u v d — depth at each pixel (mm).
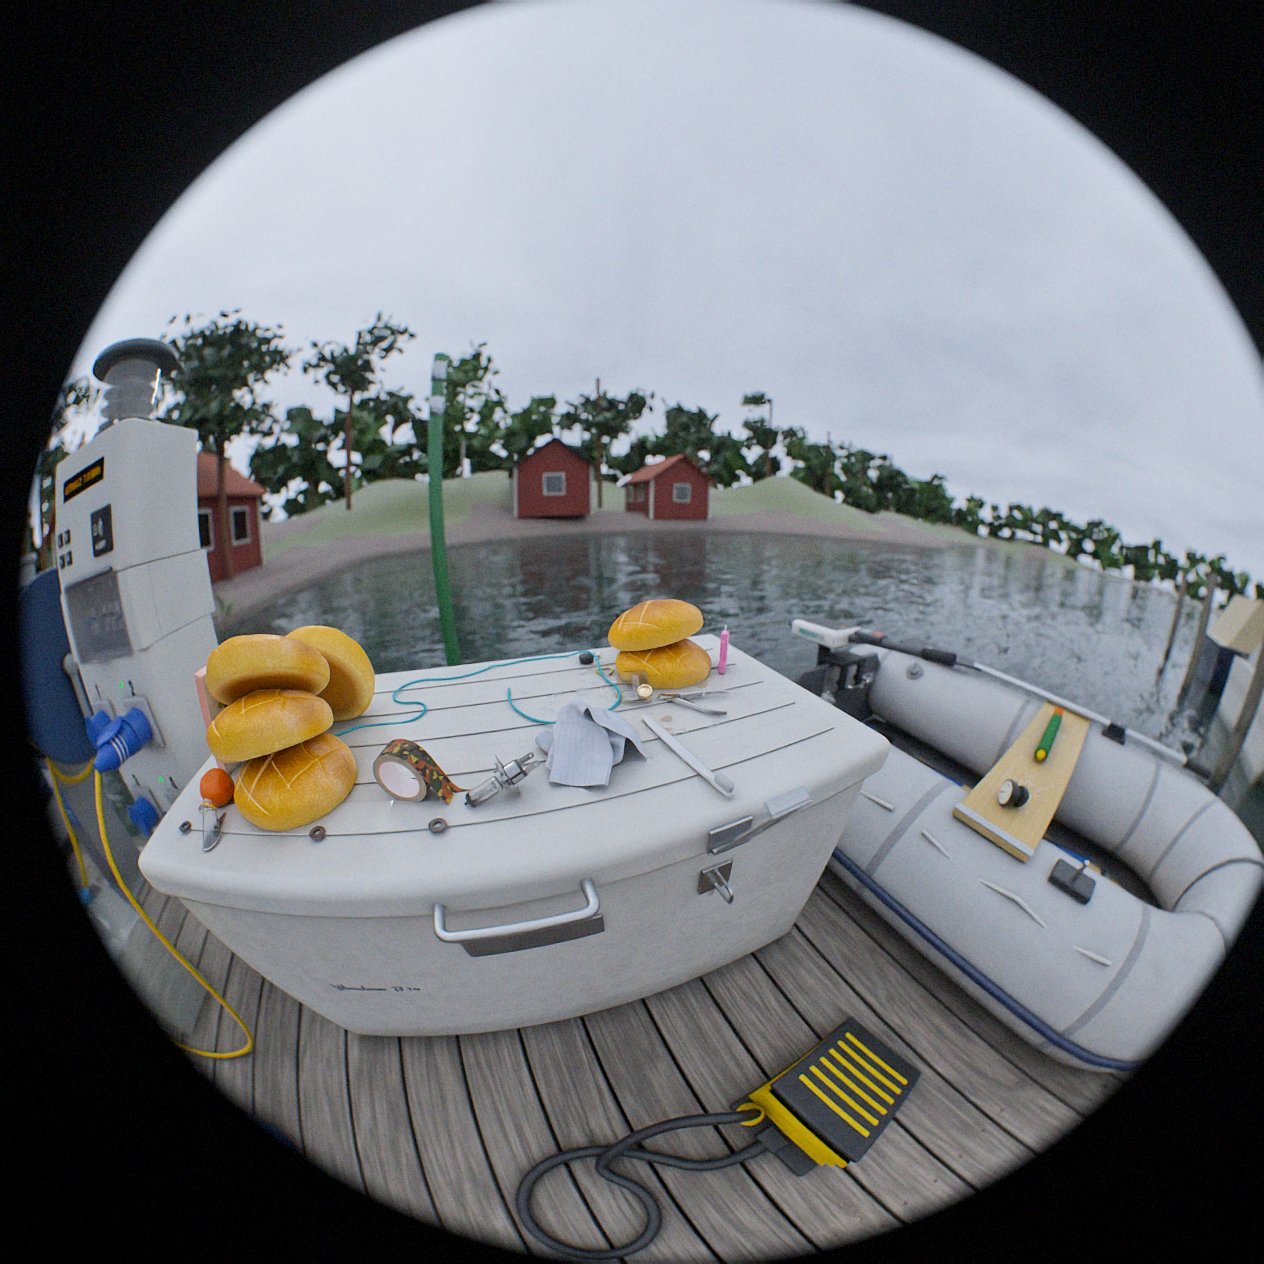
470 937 211
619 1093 298
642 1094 299
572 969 358
